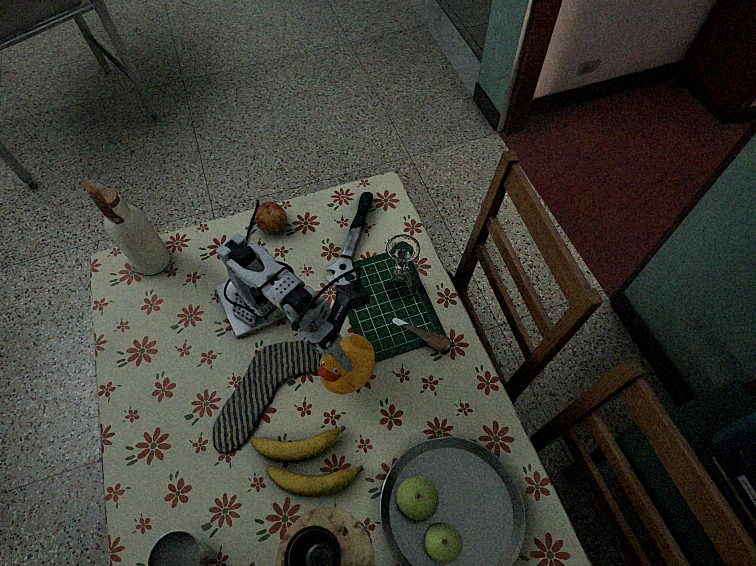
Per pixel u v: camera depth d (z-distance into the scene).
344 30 2.808
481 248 1.263
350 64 2.655
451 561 0.815
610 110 2.450
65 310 1.926
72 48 2.762
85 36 2.455
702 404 1.236
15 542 1.520
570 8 1.996
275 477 0.859
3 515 1.559
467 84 2.561
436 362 0.993
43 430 1.693
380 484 0.879
